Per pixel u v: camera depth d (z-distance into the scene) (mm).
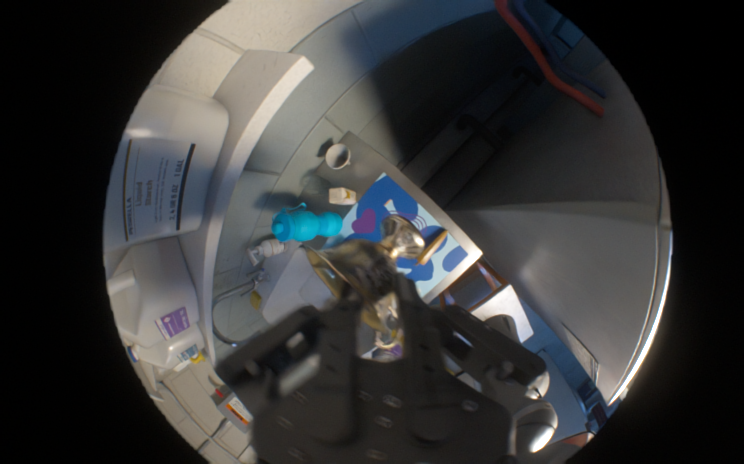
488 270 852
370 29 181
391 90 441
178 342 131
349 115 423
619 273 51
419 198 470
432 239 478
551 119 297
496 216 317
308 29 116
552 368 907
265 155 306
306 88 245
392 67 342
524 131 591
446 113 989
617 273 55
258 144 267
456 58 441
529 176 251
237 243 416
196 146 70
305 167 466
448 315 74
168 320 93
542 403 157
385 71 343
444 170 1238
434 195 1286
